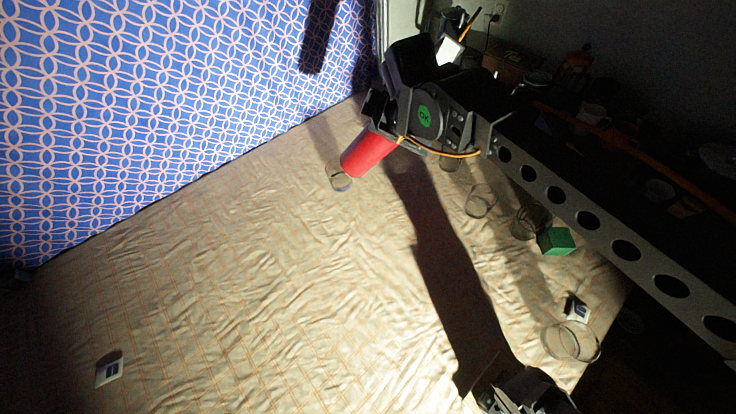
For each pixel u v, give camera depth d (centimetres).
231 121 85.7
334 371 57.6
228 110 82.8
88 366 59.7
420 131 28.3
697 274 13.6
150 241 77.2
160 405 55.2
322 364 58.5
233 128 87.6
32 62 50.8
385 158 92.5
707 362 123.3
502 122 22.3
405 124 29.4
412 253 72.4
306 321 63.6
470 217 78.1
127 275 71.6
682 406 120.1
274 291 67.8
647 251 15.1
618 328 122.9
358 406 54.1
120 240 77.7
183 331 63.2
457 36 36.8
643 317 127.1
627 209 16.3
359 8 90.3
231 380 57.3
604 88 96.1
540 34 114.7
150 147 74.6
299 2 76.3
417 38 29.1
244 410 54.3
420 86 29.0
